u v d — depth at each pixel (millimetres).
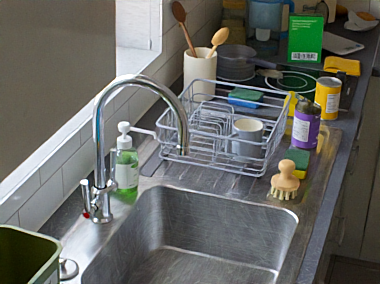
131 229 1640
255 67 2420
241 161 1792
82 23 858
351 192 2761
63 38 817
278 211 1652
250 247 1713
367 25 2879
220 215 1707
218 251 1747
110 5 928
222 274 1697
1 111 712
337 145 1934
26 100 759
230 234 1718
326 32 2744
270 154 1805
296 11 2771
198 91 2149
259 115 2087
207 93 2159
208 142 1944
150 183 1731
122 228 1586
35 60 762
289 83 2305
